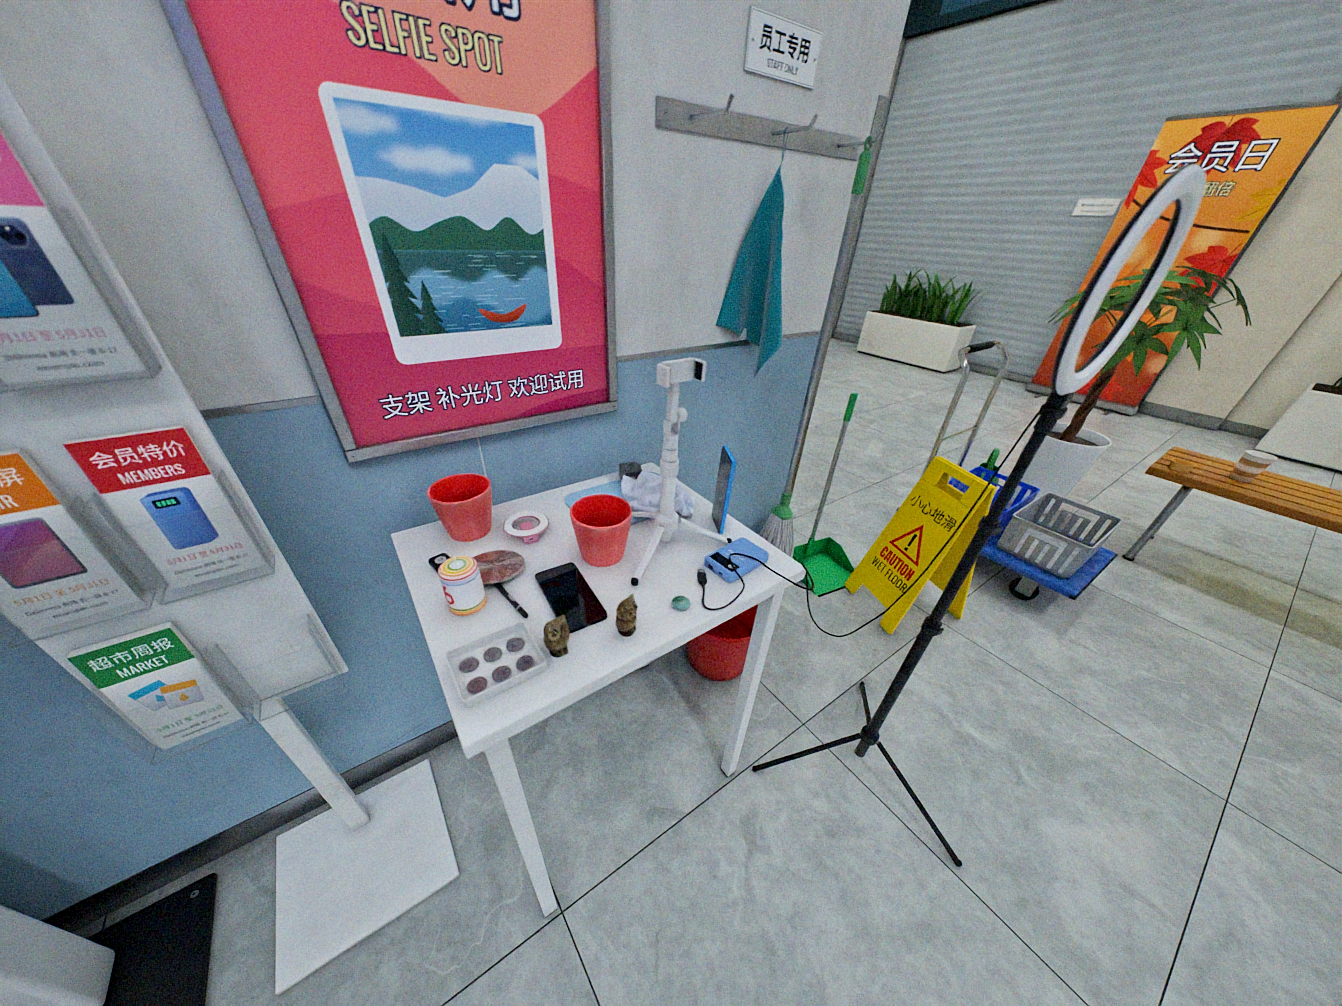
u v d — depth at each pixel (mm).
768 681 1469
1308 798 1215
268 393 672
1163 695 1476
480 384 835
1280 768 1283
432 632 640
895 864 1055
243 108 528
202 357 614
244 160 540
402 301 706
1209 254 3253
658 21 722
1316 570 2082
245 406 663
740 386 1238
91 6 448
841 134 1022
